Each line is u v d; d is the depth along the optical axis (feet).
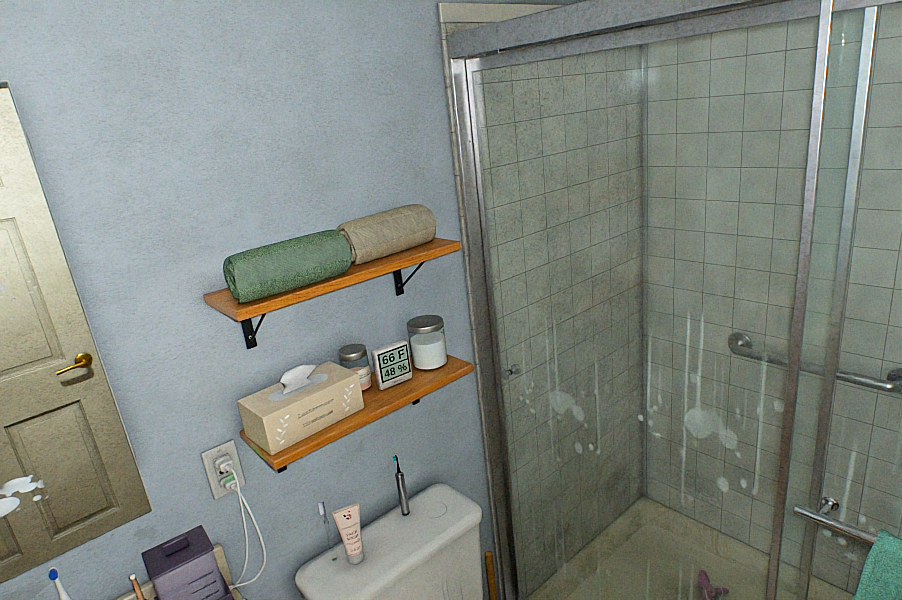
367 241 3.921
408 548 4.597
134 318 3.483
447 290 5.104
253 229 3.864
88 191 3.208
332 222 4.241
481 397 5.603
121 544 3.670
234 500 4.131
